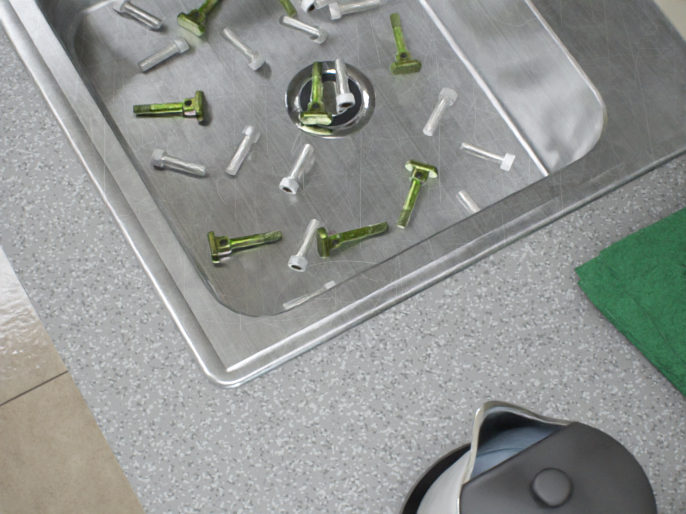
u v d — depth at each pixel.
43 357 1.987
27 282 1.067
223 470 1.013
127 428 1.024
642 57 1.142
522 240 1.083
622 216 1.091
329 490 1.007
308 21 1.351
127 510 1.904
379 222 1.271
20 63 1.140
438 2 1.334
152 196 1.094
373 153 1.298
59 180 1.100
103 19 1.351
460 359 1.046
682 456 1.018
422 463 1.015
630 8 1.160
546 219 1.085
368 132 1.306
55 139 1.114
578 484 0.786
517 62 1.238
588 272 1.067
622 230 1.086
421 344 1.050
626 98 1.128
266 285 1.247
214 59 1.335
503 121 1.311
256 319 1.055
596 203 1.095
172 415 1.028
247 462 1.015
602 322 1.057
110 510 1.904
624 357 1.047
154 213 1.087
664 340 1.034
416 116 1.313
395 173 1.290
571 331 1.054
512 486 0.787
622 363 1.045
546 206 1.090
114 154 1.107
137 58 1.335
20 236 1.082
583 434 0.801
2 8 1.155
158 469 1.013
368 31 1.347
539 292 1.066
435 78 1.328
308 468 1.014
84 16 1.352
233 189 1.283
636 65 1.139
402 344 1.050
